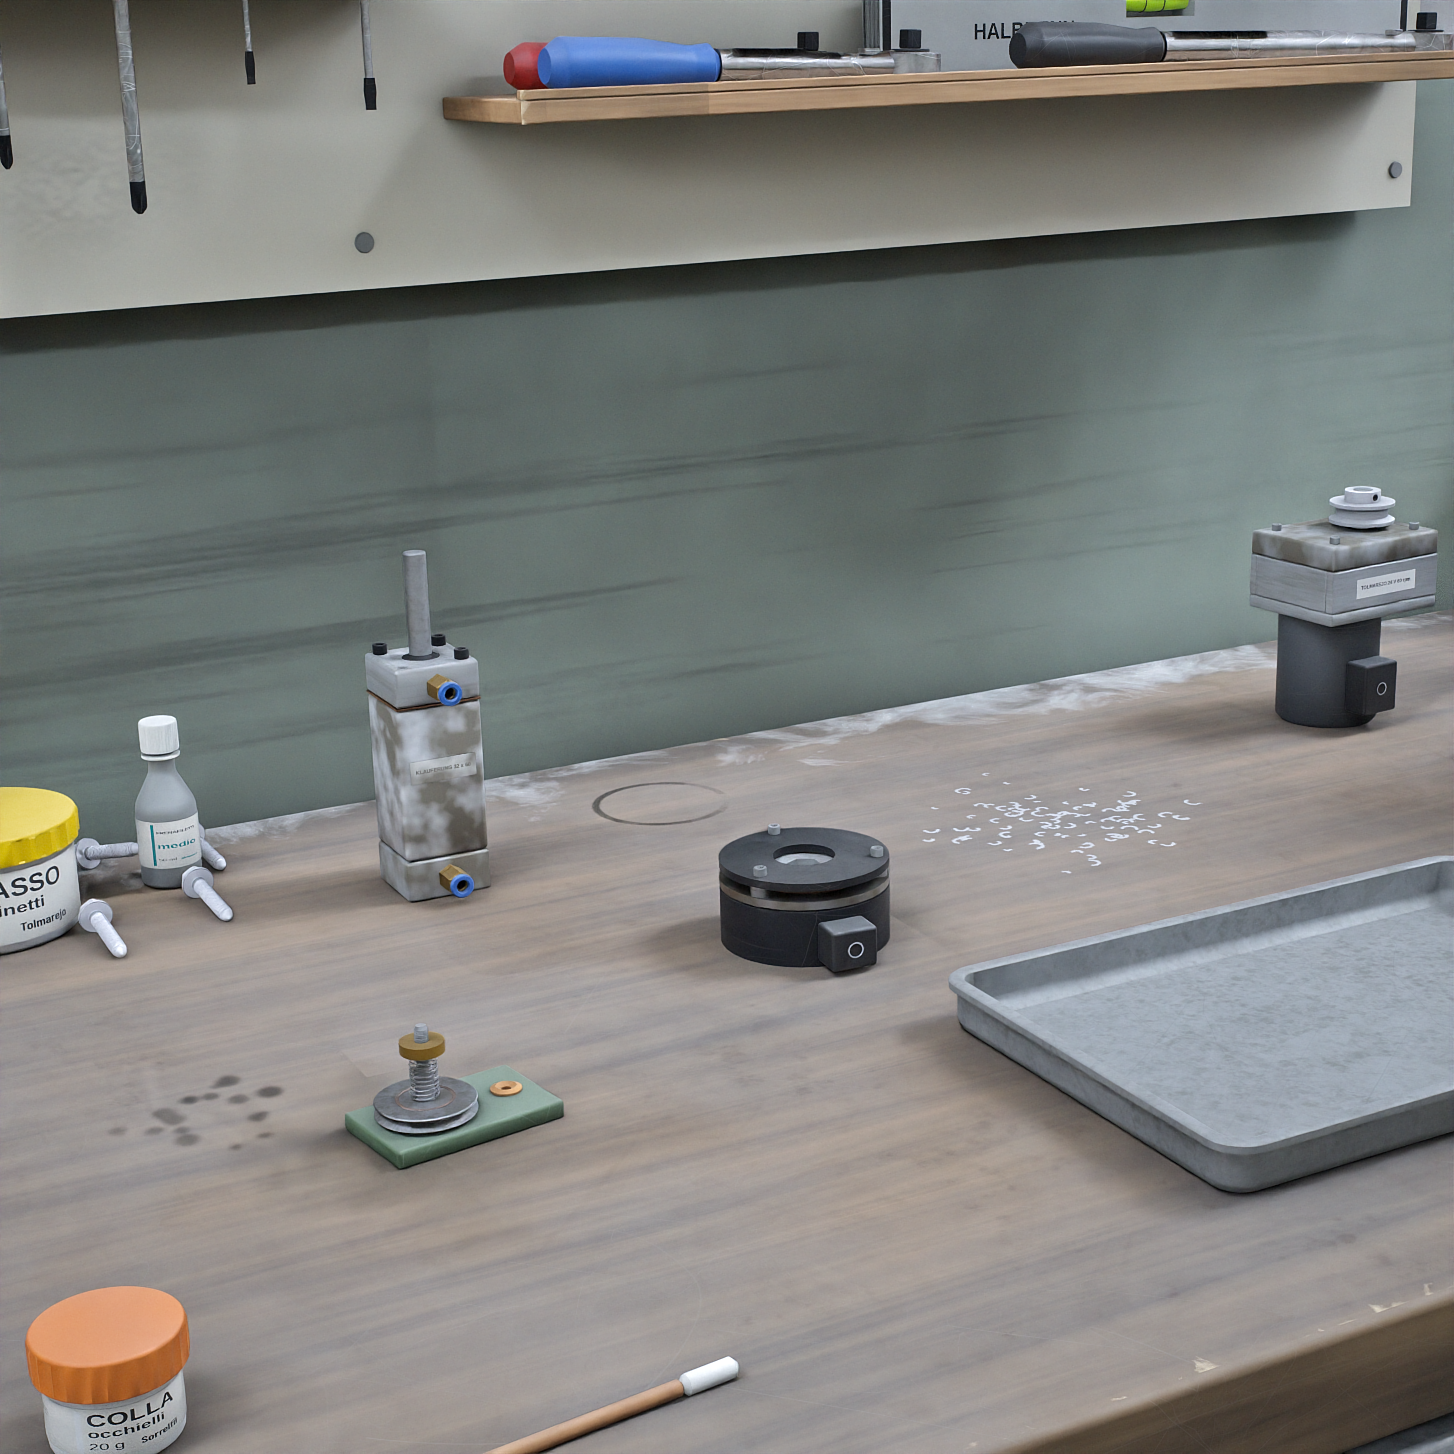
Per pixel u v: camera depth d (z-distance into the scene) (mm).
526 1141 993
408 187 1328
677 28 1380
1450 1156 958
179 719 1372
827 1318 852
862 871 1167
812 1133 993
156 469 1331
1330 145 1617
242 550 1365
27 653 1322
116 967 1189
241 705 1387
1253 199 1598
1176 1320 845
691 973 1161
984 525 1597
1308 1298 856
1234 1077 1024
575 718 1489
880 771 1460
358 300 1362
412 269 1341
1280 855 1298
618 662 1494
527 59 1302
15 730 1329
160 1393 776
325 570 1391
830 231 1457
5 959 1203
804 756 1493
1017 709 1580
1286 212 1613
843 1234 910
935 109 1470
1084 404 1611
